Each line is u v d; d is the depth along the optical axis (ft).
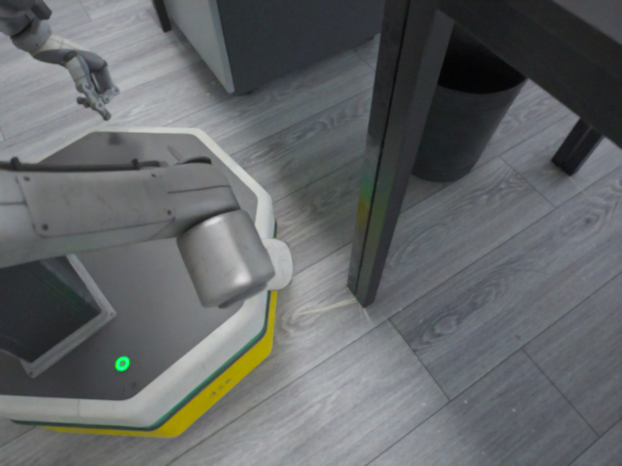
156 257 2.388
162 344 2.143
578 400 2.771
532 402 2.770
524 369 2.874
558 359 2.903
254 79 4.043
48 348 2.062
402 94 1.506
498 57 3.304
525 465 2.593
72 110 4.159
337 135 3.942
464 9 1.117
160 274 2.335
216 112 4.114
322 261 3.301
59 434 2.721
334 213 3.518
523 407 2.756
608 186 3.607
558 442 2.652
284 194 3.621
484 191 3.603
